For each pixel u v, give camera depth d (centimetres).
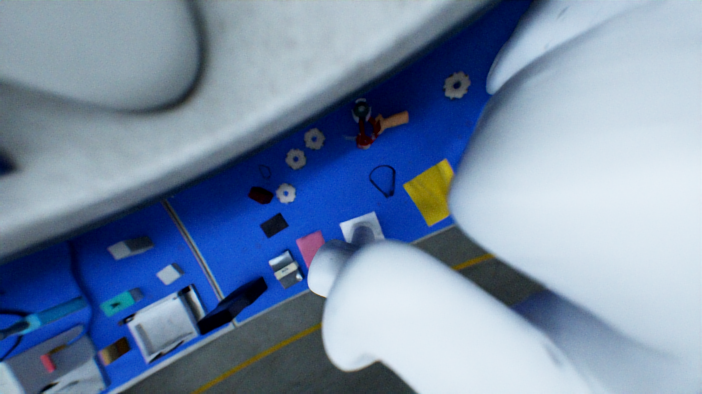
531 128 7.9
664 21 9.7
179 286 75.9
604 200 5.8
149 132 9.0
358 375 171.5
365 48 8.0
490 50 60.0
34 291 79.1
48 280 78.6
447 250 155.8
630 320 7.6
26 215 9.8
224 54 8.4
